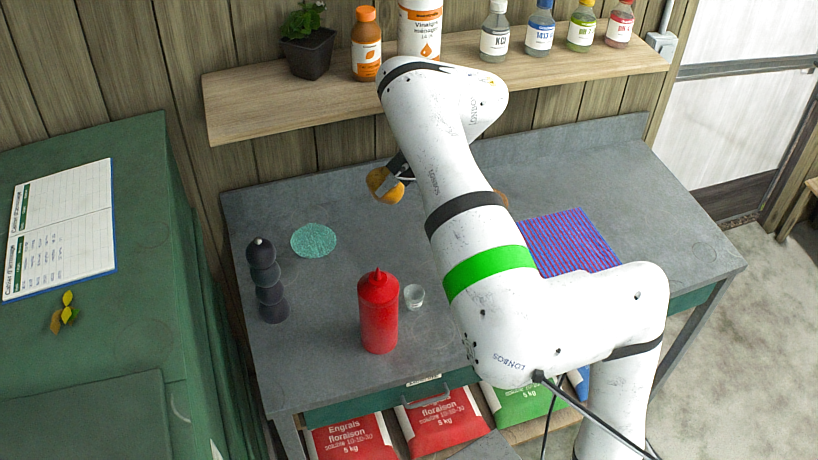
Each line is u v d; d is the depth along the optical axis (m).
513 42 1.307
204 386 0.913
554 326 0.700
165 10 1.066
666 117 2.001
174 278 0.887
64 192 1.000
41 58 1.026
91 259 0.893
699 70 1.880
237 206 1.458
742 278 2.510
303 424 1.295
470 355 0.734
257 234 1.469
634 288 0.746
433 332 1.288
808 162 2.358
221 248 1.573
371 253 1.437
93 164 1.054
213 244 1.553
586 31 1.247
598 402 0.846
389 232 1.485
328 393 1.179
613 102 1.669
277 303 1.271
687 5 1.483
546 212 1.549
